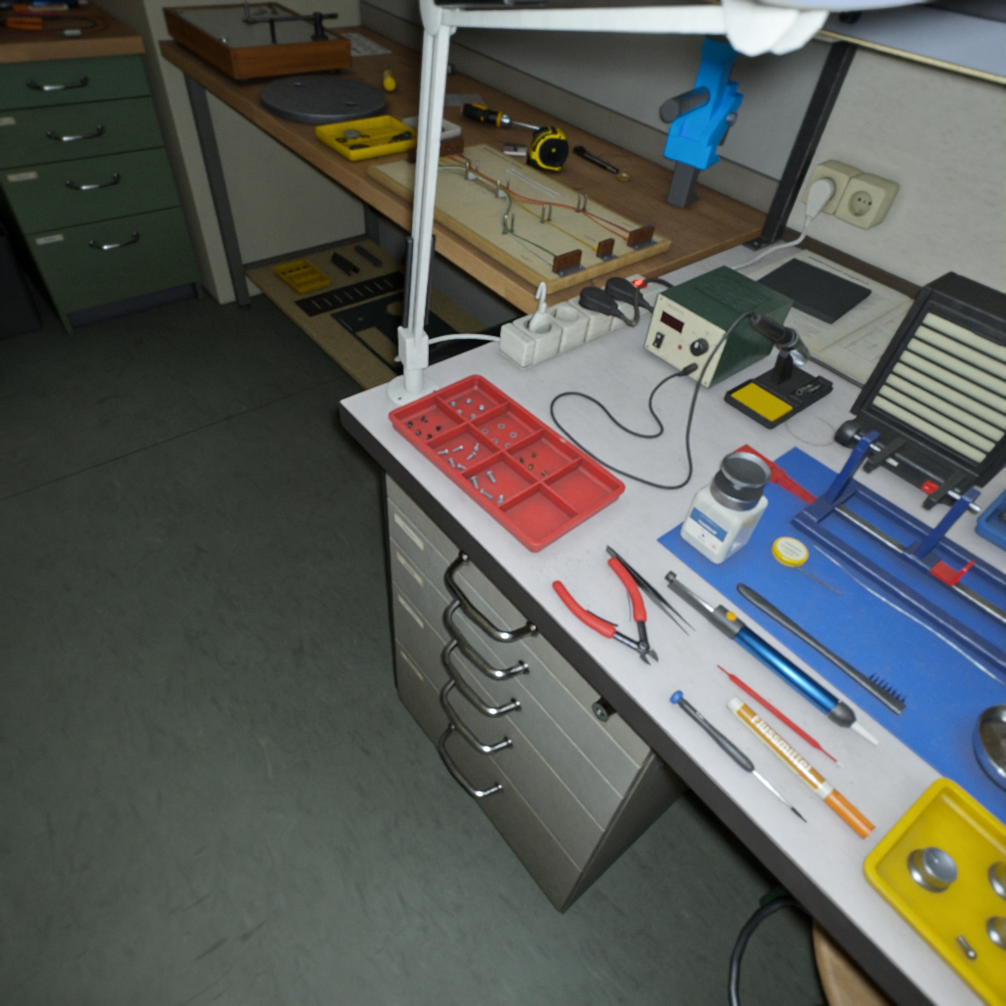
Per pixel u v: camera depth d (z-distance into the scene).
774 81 1.282
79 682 1.407
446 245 1.203
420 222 0.685
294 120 1.520
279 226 2.394
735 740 0.579
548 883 1.109
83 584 1.571
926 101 1.049
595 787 0.812
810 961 1.169
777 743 0.566
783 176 1.209
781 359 0.892
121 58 1.876
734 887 1.237
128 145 2.004
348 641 1.521
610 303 0.957
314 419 2.041
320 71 1.789
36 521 1.688
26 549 1.627
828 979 0.744
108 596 1.554
